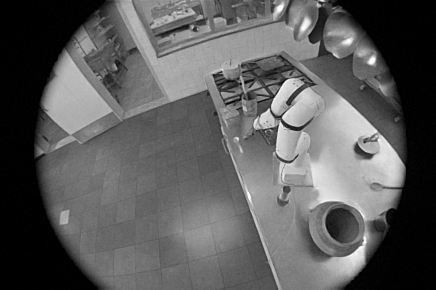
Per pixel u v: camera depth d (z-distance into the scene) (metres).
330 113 1.079
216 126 2.490
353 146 0.902
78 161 2.713
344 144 0.923
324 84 1.263
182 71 2.728
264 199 0.842
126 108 3.363
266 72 1.607
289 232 0.727
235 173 1.960
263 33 2.540
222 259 1.460
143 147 2.548
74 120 2.625
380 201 0.696
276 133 1.023
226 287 1.315
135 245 1.679
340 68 2.751
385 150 0.836
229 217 1.679
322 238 0.584
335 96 1.163
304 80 1.412
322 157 0.908
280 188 0.858
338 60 2.911
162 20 4.051
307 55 3.028
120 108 3.172
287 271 0.637
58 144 3.239
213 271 1.412
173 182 2.062
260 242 1.483
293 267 0.641
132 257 1.606
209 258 1.486
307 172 0.860
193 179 2.029
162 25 3.796
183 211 1.814
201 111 2.772
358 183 0.777
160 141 2.547
